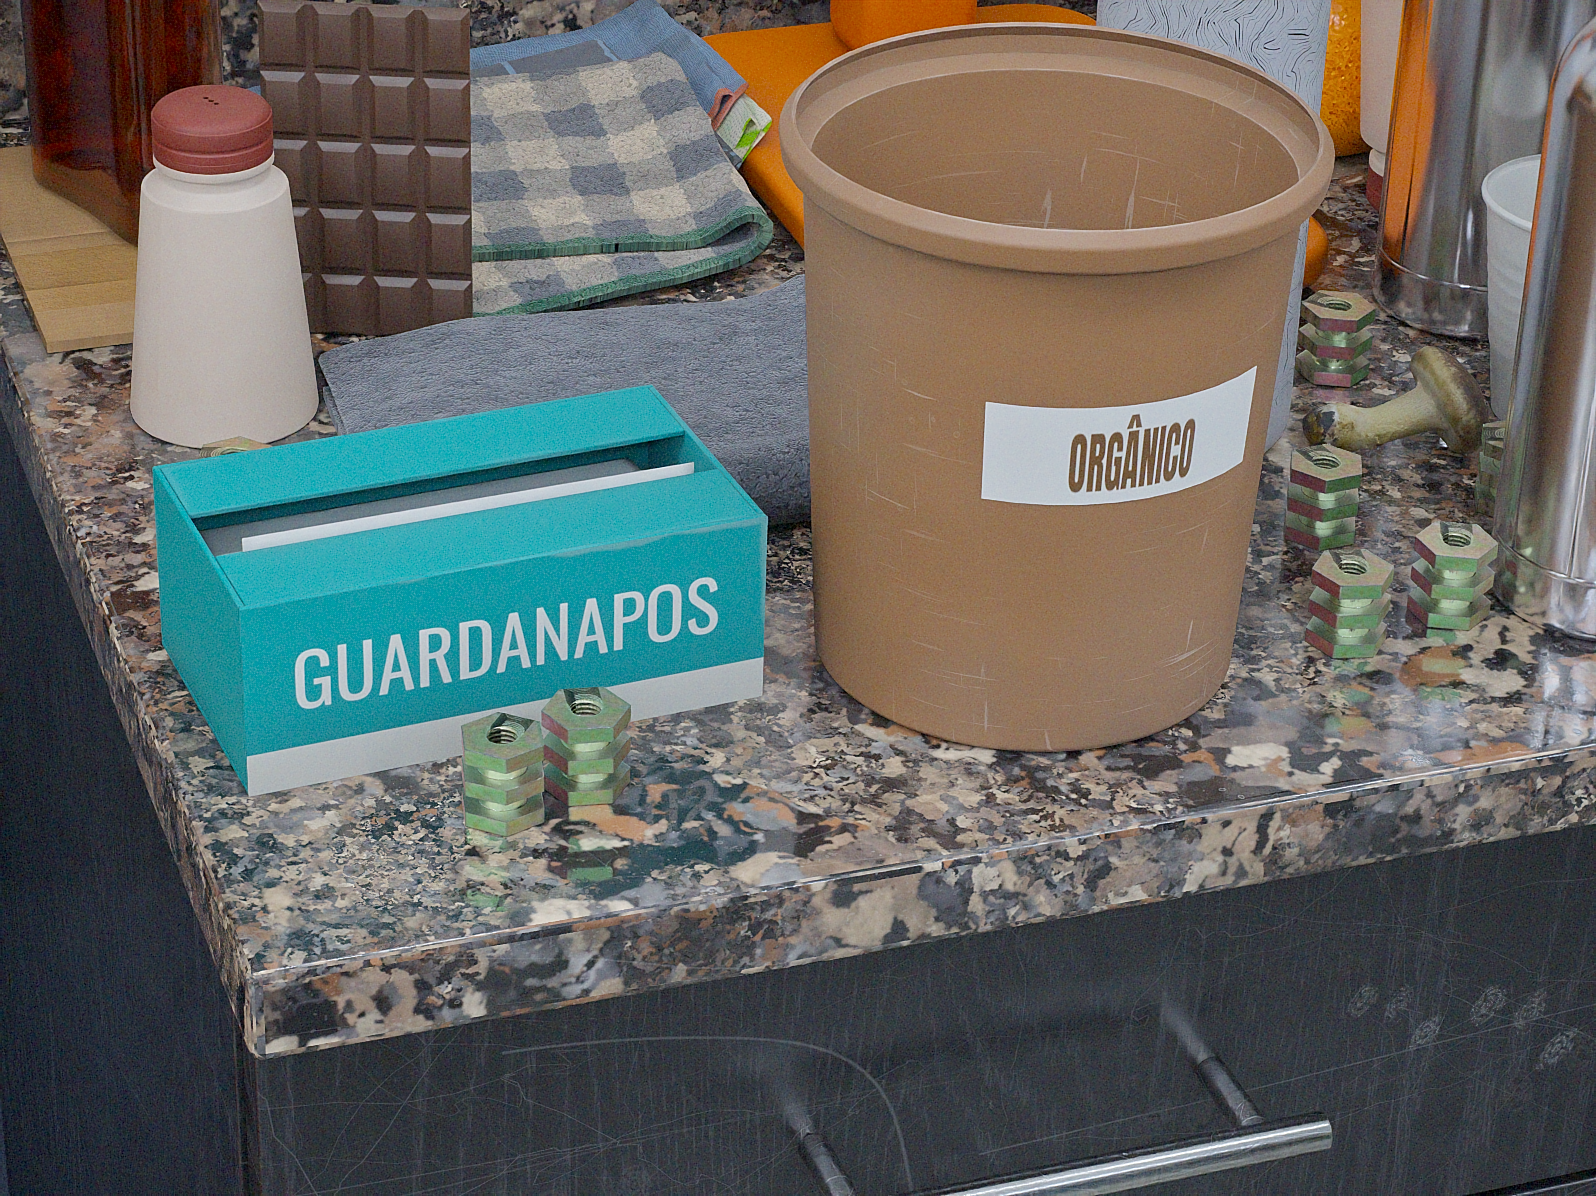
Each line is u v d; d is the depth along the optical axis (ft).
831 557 3.795
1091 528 3.634
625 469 3.963
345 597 3.607
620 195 4.695
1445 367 4.278
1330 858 3.772
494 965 3.504
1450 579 3.988
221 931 3.521
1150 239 3.463
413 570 3.642
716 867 3.588
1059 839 3.654
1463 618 3.993
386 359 4.362
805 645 3.936
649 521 3.736
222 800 3.660
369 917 3.503
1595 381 3.845
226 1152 3.767
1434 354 4.298
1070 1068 3.910
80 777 4.397
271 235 4.184
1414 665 3.937
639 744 3.766
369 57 4.334
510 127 4.788
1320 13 4.064
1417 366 4.314
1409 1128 4.108
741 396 4.285
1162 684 3.770
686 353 4.371
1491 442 4.178
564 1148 3.745
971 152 3.911
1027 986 3.841
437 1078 3.656
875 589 3.743
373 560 3.656
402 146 4.386
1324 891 3.910
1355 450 4.316
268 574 3.627
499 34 5.157
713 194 4.667
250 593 3.596
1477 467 4.309
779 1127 3.822
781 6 5.274
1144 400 3.573
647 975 3.566
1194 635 3.768
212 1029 3.740
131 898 4.143
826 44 5.135
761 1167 3.838
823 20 5.305
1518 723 3.847
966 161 3.914
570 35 5.161
